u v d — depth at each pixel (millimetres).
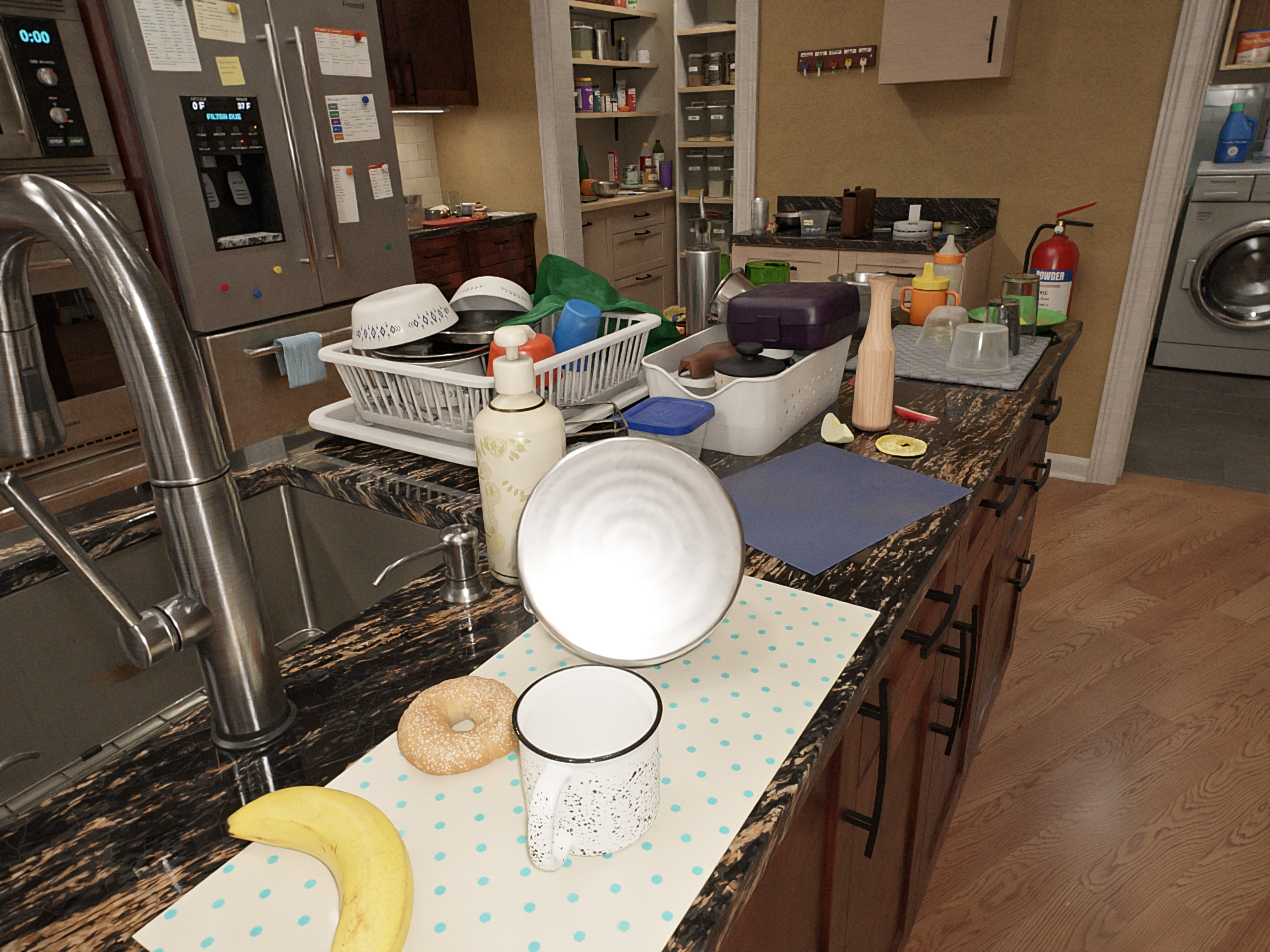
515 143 4062
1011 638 1925
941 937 1462
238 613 572
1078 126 2833
